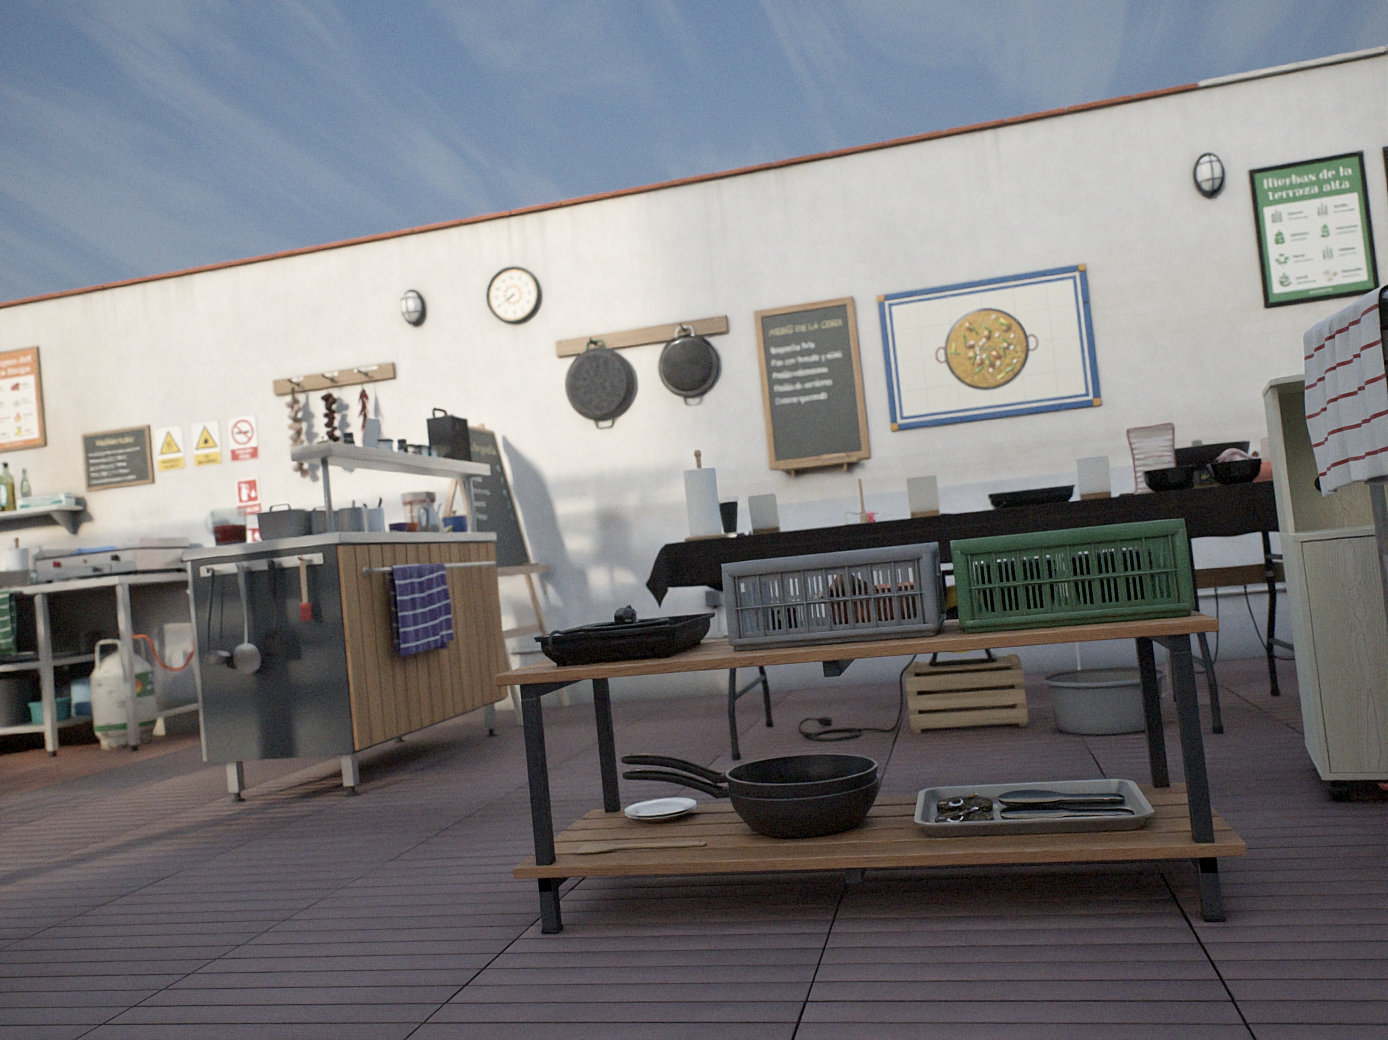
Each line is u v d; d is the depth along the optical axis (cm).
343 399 617.7
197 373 640.0
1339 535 249.6
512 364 594.2
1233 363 510.1
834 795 211.1
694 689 567.8
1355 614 248.4
